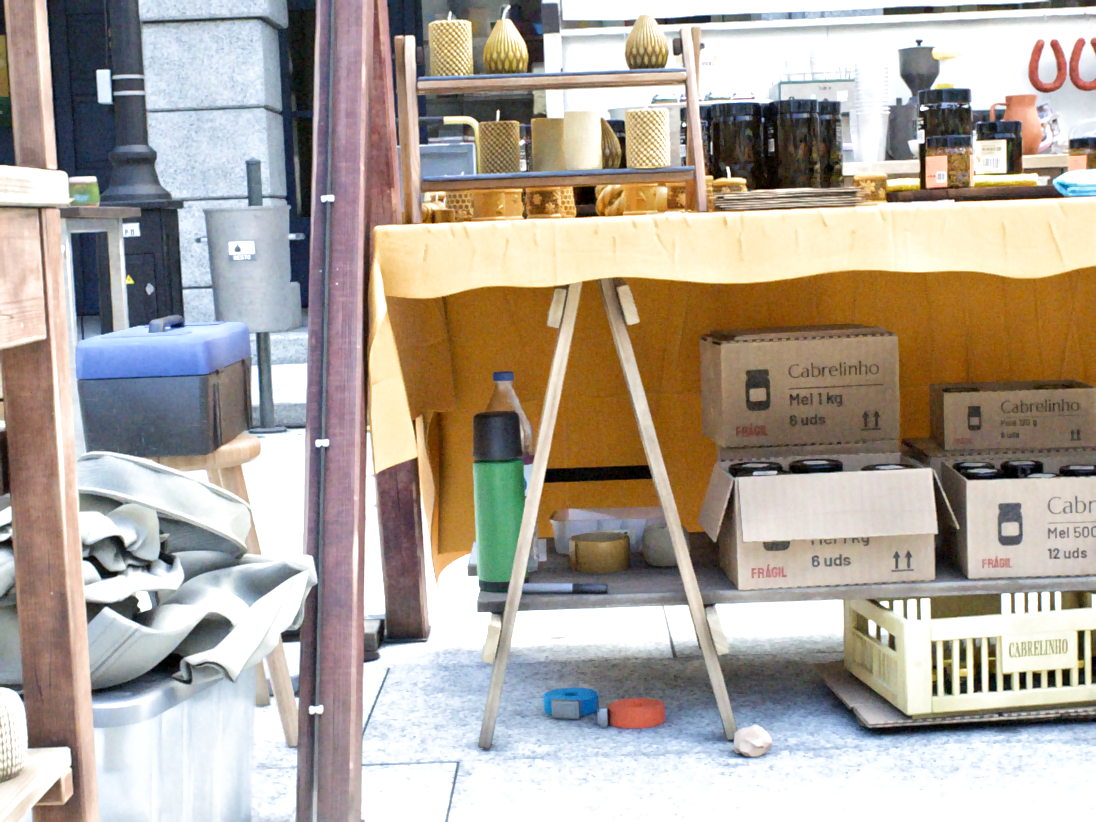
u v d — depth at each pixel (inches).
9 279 62.40
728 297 134.84
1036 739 105.87
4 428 67.92
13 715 63.74
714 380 122.26
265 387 284.55
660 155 102.87
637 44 106.44
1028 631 107.24
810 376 120.15
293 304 404.56
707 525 112.08
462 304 134.32
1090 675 108.35
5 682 84.20
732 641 133.21
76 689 67.90
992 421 120.49
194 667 83.62
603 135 109.37
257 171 281.53
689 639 134.39
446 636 138.75
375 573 165.03
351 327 99.99
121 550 87.94
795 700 116.46
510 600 106.97
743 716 113.24
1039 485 108.49
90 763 69.26
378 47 115.71
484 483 110.57
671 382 135.10
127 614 86.51
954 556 113.77
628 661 128.47
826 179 123.51
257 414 290.07
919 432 135.47
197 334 105.30
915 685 106.56
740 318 134.97
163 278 275.08
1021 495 108.59
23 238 64.17
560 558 121.37
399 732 112.76
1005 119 204.91
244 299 270.90
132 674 83.79
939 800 95.74
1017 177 119.47
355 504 97.06
